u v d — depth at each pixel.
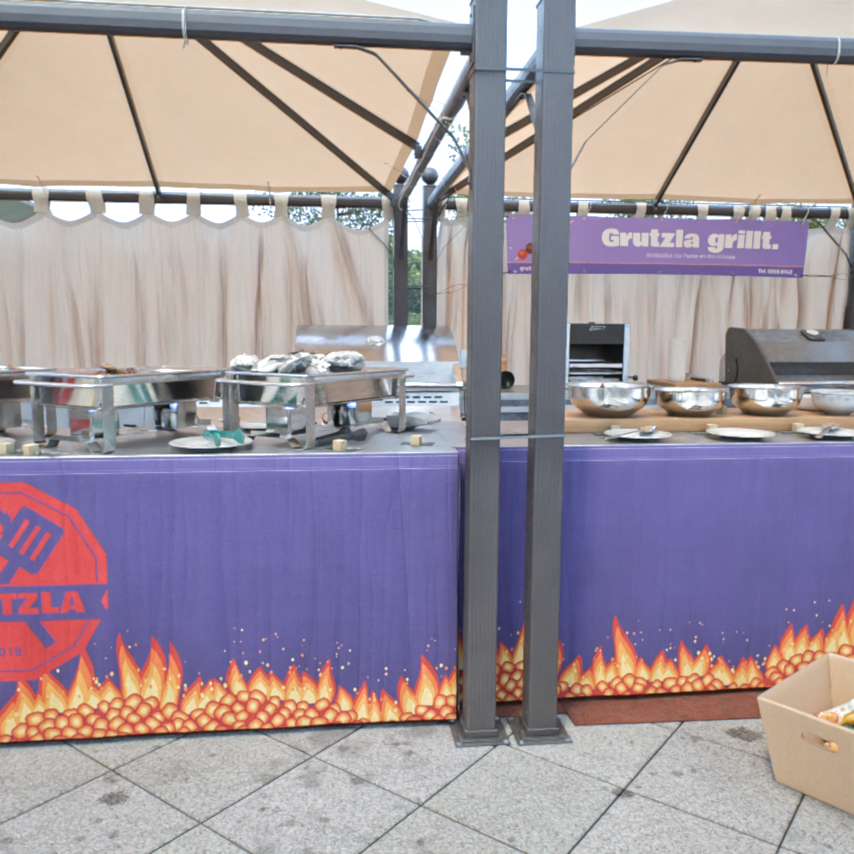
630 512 2.589
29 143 4.435
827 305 5.535
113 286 5.005
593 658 2.636
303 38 2.135
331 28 2.133
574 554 2.581
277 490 2.344
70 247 4.911
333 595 2.399
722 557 2.641
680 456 2.584
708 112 4.464
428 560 2.422
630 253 5.252
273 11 2.130
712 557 2.636
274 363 2.471
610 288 5.415
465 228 5.195
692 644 2.666
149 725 2.390
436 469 2.393
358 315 5.126
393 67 2.822
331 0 2.458
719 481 2.609
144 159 4.637
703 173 4.988
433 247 5.099
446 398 4.448
